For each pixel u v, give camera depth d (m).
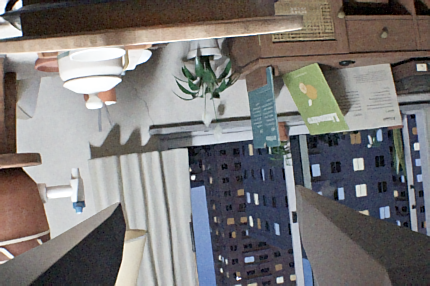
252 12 0.182
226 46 2.456
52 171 2.240
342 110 2.346
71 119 2.268
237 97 2.461
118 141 2.317
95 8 0.163
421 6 2.373
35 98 1.861
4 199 0.736
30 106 1.756
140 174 2.198
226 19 0.174
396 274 0.097
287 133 2.605
